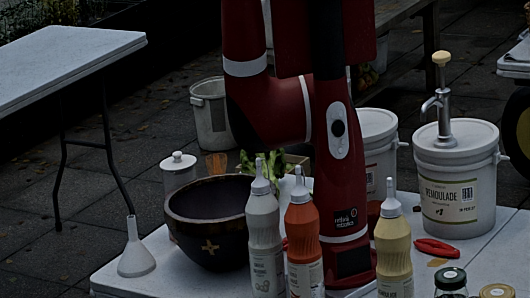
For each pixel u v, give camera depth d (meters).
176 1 7.815
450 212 3.120
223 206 3.279
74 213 5.934
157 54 7.696
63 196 6.152
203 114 6.410
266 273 2.907
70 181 6.328
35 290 5.220
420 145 3.127
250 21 2.832
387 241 2.670
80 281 5.256
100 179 6.301
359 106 6.321
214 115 6.384
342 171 2.910
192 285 3.093
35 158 6.700
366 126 3.313
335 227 2.929
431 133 3.207
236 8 2.815
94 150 6.708
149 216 5.788
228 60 2.876
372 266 2.974
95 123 7.120
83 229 5.746
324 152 2.916
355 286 2.929
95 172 6.401
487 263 3.003
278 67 2.893
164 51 7.751
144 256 3.191
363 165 2.961
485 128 3.191
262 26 2.865
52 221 5.880
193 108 6.506
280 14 2.864
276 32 2.873
